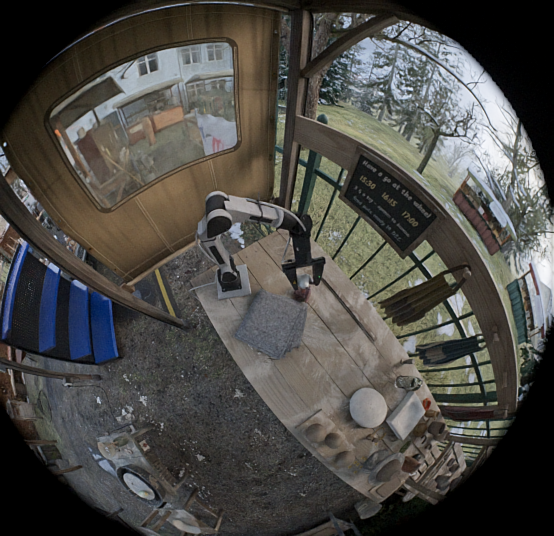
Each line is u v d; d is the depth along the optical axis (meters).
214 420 1.041
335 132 0.409
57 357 0.564
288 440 0.947
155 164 3.108
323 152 0.504
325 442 0.388
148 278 1.694
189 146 3.460
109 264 1.784
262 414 1.088
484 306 0.176
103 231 1.268
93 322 1.250
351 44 0.133
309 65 0.275
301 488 0.603
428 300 0.364
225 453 0.863
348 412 0.469
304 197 0.951
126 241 1.966
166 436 0.885
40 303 0.559
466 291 0.241
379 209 0.440
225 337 0.642
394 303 0.524
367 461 0.301
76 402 0.755
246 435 0.979
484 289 0.175
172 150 3.448
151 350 1.318
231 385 1.217
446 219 0.251
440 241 0.293
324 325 0.662
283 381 0.557
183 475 0.611
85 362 0.910
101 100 1.184
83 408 0.755
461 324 0.351
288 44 1.247
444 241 0.280
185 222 2.089
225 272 0.565
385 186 0.377
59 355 0.590
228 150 1.272
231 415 1.076
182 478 0.561
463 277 0.230
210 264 1.782
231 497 0.529
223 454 0.855
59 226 2.413
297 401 0.514
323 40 0.923
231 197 0.380
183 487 0.529
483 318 0.179
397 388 0.486
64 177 3.807
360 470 0.283
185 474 0.635
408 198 0.330
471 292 0.223
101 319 1.282
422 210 0.306
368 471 0.259
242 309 0.699
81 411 0.714
